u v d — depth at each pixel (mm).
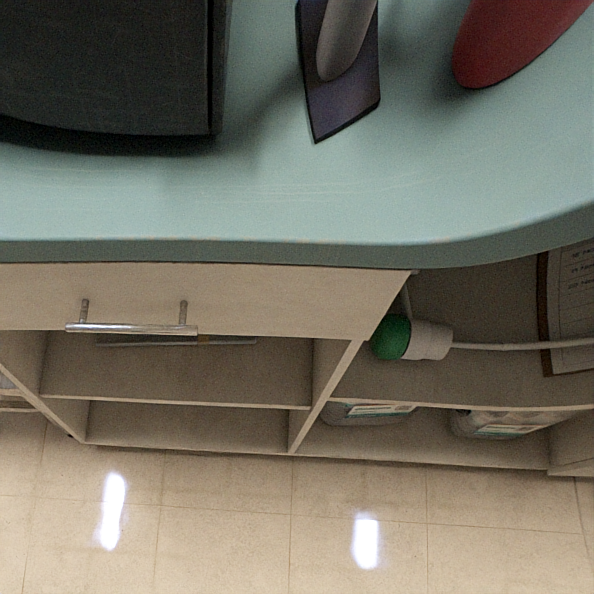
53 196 427
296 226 399
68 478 1312
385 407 1031
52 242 421
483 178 391
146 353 914
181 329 500
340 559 1206
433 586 1172
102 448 1323
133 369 909
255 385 882
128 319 557
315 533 1225
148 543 1255
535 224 383
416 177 398
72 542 1272
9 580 1264
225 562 1227
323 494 1245
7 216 426
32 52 383
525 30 387
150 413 1229
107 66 376
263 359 892
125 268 458
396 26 421
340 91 415
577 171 383
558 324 803
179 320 504
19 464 1332
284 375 881
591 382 782
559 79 397
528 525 1184
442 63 412
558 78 397
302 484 1255
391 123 409
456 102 405
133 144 431
